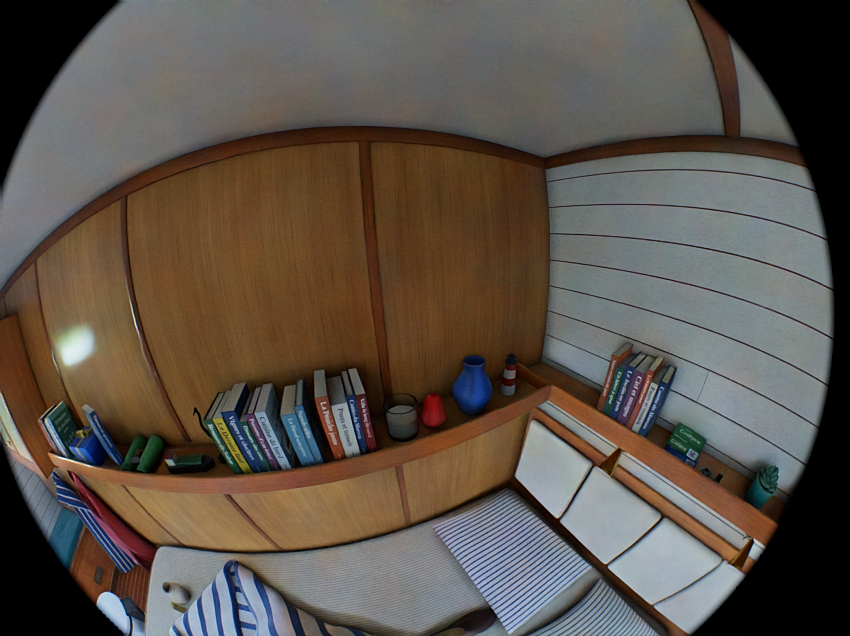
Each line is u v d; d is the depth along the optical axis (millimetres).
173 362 401
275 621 265
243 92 209
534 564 480
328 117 369
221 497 510
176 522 444
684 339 321
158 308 363
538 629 244
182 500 451
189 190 336
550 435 746
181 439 434
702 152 163
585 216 552
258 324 469
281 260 457
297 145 402
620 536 361
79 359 241
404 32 162
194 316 407
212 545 525
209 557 472
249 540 586
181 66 92
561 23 98
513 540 603
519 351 766
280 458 412
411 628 353
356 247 507
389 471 704
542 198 655
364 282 532
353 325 547
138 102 93
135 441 329
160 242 335
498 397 661
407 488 760
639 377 367
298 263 472
